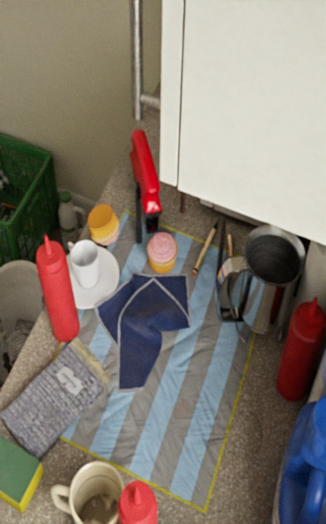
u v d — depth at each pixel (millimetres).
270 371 1063
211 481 957
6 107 2237
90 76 1971
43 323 1116
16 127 2282
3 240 2134
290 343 946
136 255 1199
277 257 1061
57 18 1882
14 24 1972
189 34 460
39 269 980
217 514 931
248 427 1007
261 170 511
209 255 1199
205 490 950
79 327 1100
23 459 942
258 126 485
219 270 1129
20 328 2078
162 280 1164
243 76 462
